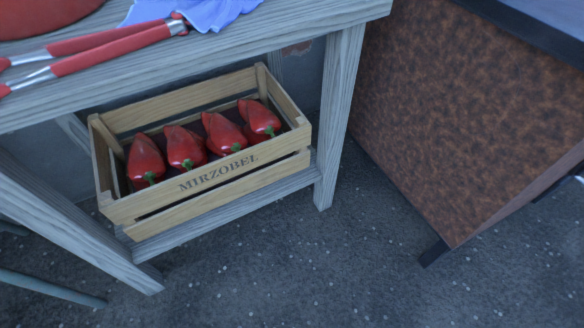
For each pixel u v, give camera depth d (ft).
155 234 2.488
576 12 1.418
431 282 2.898
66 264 3.067
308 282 2.917
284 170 2.694
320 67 3.822
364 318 2.716
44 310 2.803
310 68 3.751
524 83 1.431
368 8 1.521
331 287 2.885
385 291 2.854
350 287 2.882
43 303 2.841
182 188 2.198
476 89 1.671
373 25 2.231
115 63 1.227
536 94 1.402
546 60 1.313
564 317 2.693
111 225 3.327
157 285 2.769
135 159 2.357
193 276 2.971
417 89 2.077
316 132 4.140
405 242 3.149
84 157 3.126
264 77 2.947
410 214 3.347
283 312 2.758
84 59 1.151
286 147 2.452
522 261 3.006
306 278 2.941
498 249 3.086
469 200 2.035
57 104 1.136
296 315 2.741
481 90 1.646
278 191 2.731
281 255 3.086
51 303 2.840
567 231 3.193
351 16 1.505
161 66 1.223
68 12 1.376
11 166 1.379
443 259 3.032
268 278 2.947
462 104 1.792
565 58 1.196
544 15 1.406
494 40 1.481
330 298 2.825
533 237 3.158
